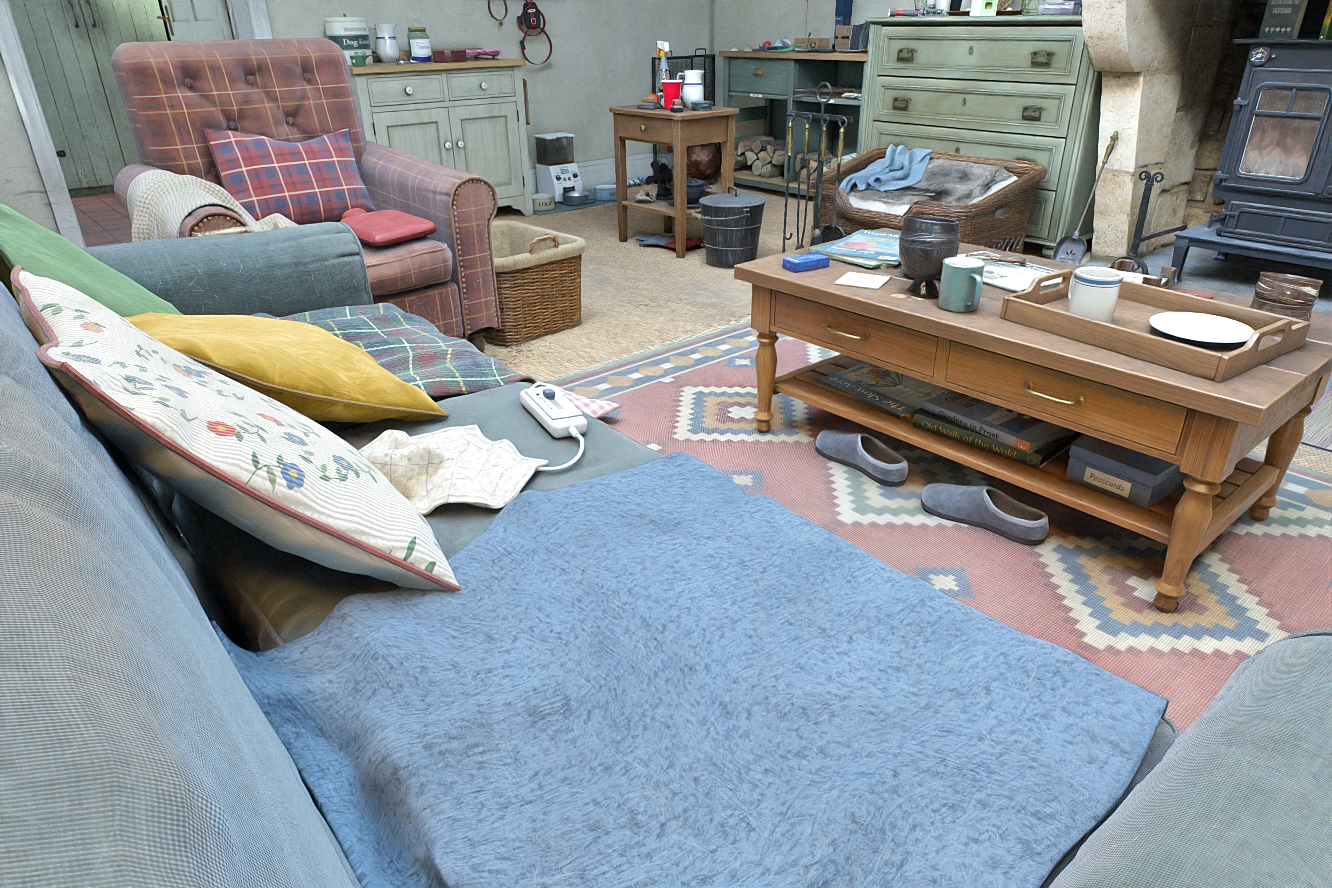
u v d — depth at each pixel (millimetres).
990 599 1612
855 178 3734
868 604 897
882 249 2137
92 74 5337
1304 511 1879
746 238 3692
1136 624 1541
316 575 968
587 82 5277
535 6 4832
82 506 401
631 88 5499
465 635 858
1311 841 445
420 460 1090
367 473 917
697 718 760
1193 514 1466
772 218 4665
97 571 345
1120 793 676
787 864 609
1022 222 3596
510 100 4507
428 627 874
